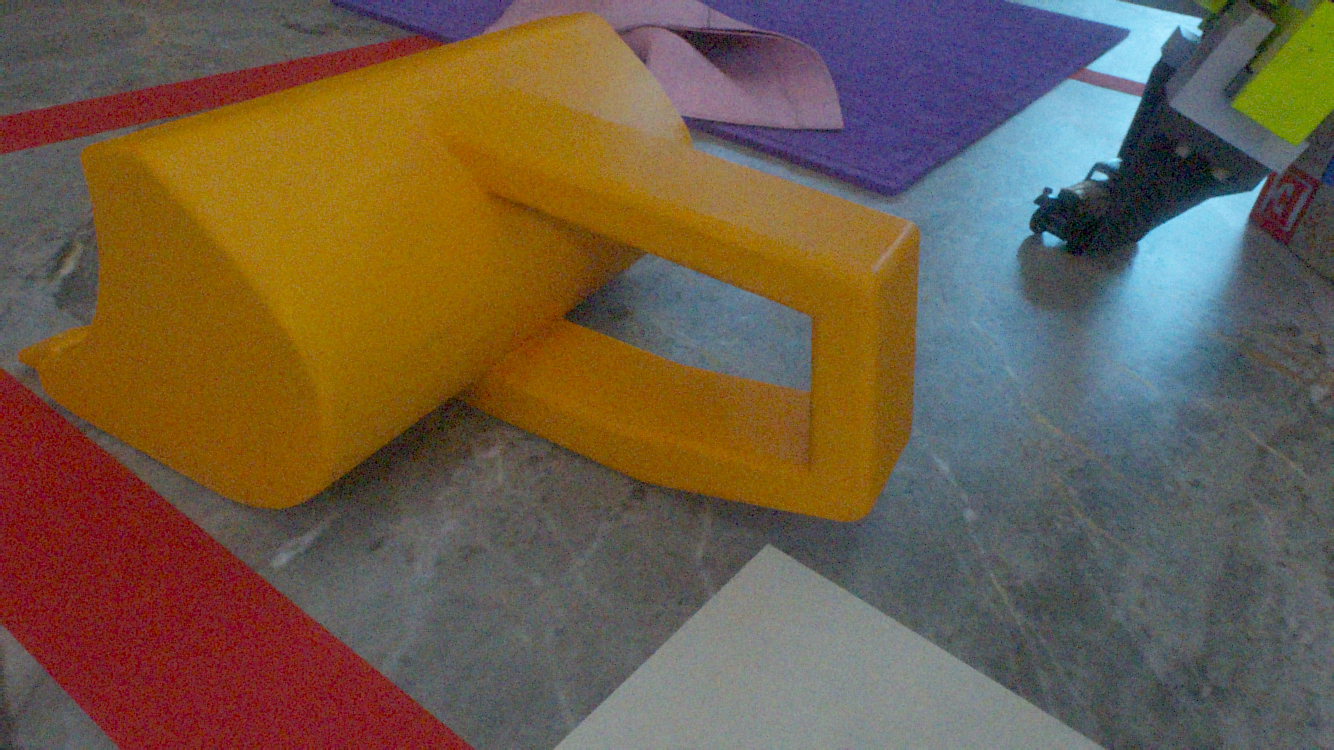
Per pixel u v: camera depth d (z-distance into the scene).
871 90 0.503
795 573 0.201
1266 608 0.209
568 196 0.189
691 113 0.429
